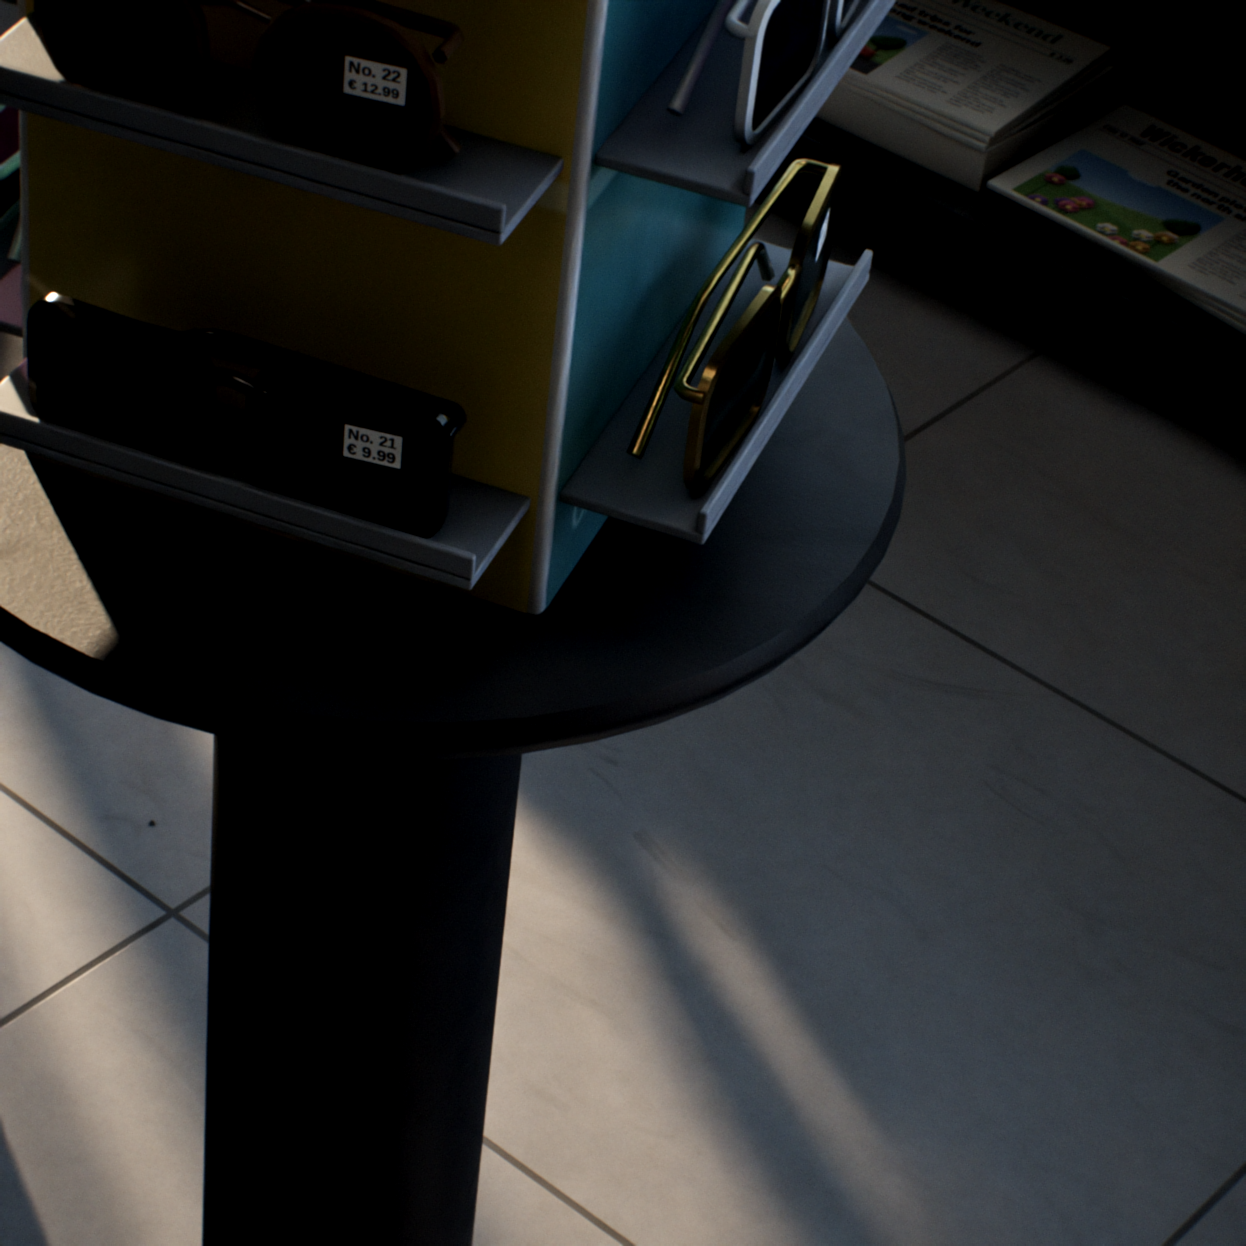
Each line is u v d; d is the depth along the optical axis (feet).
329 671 3.156
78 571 3.239
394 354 3.132
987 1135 6.437
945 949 6.843
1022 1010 6.722
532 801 7.083
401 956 3.822
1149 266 8.353
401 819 3.685
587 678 3.185
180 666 3.140
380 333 3.124
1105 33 9.434
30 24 3.036
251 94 2.973
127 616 3.192
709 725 7.340
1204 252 8.417
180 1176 6.155
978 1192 6.316
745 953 6.777
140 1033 6.434
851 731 7.371
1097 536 8.048
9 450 3.385
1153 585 7.912
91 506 3.324
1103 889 7.036
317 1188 4.058
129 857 6.824
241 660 3.156
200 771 7.055
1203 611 7.850
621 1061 6.501
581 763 7.197
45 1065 6.342
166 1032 6.443
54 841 6.839
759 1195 6.258
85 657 3.142
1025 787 7.277
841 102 8.789
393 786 3.651
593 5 2.841
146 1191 6.117
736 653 3.238
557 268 3.008
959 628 7.706
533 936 6.756
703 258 3.457
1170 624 7.797
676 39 3.096
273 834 3.730
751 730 7.341
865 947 6.825
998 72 8.806
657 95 3.042
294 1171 4.050
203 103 2.952
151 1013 6.479
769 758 7.271
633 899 6.872
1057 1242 6.234
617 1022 6.585
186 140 2.888
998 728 7.430
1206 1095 6.579
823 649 7.594
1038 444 8.337
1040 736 7.421
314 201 3.065
